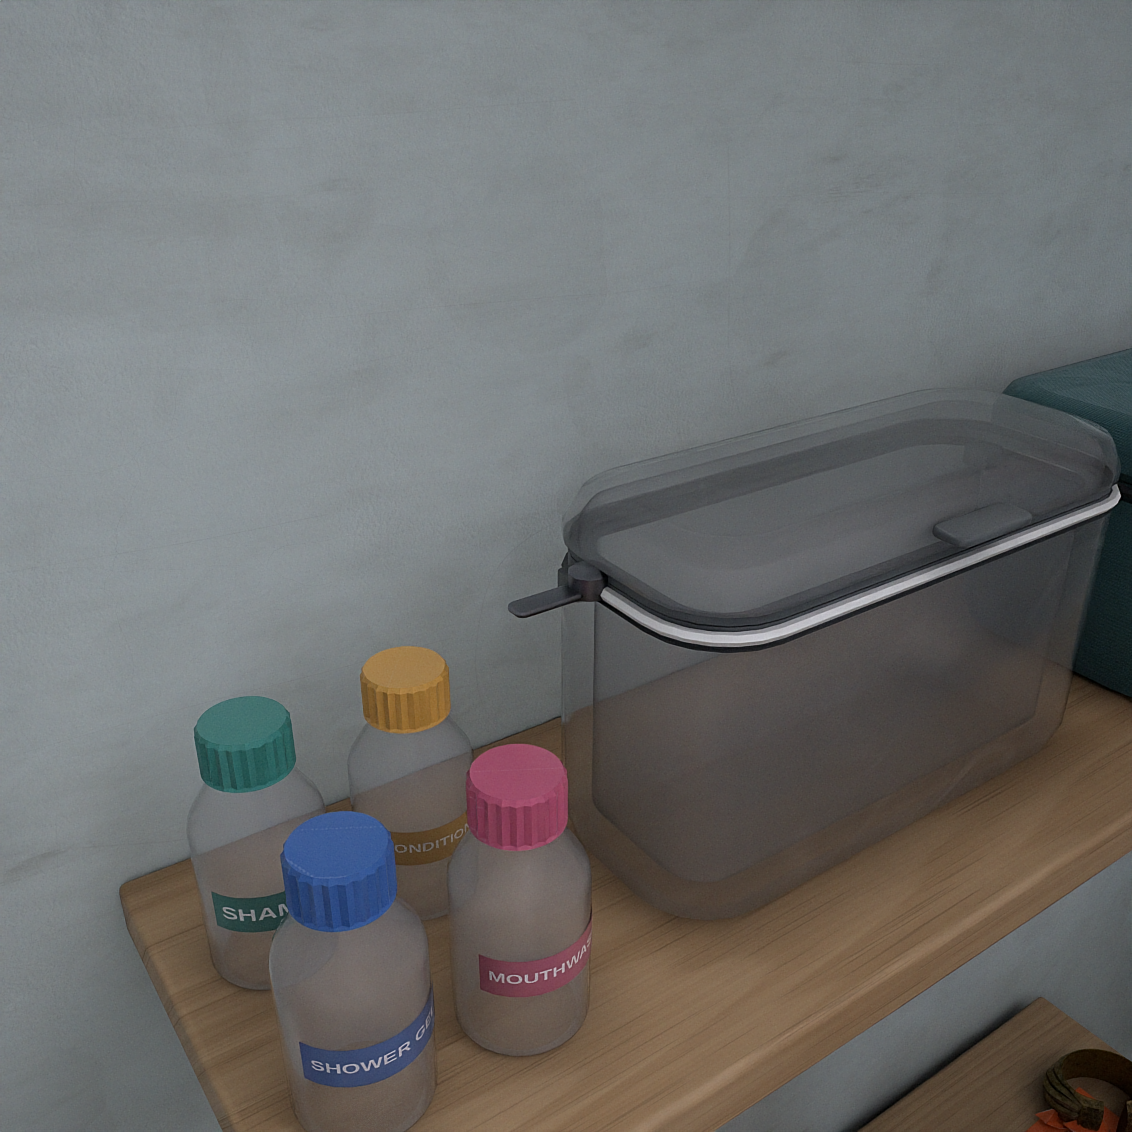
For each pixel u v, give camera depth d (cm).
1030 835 41.0
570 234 39.8
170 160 31.4
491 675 45.3
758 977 35.0
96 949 39.3
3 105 28.6
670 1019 33.5
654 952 35.9
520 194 38.1
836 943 36.2
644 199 41.1
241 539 36.9
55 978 38.8
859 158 46.5
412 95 34.7
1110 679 49.1
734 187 43.3
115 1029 41.0
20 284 30.3
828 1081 76.3
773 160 43.9
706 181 42.4
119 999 40.7
